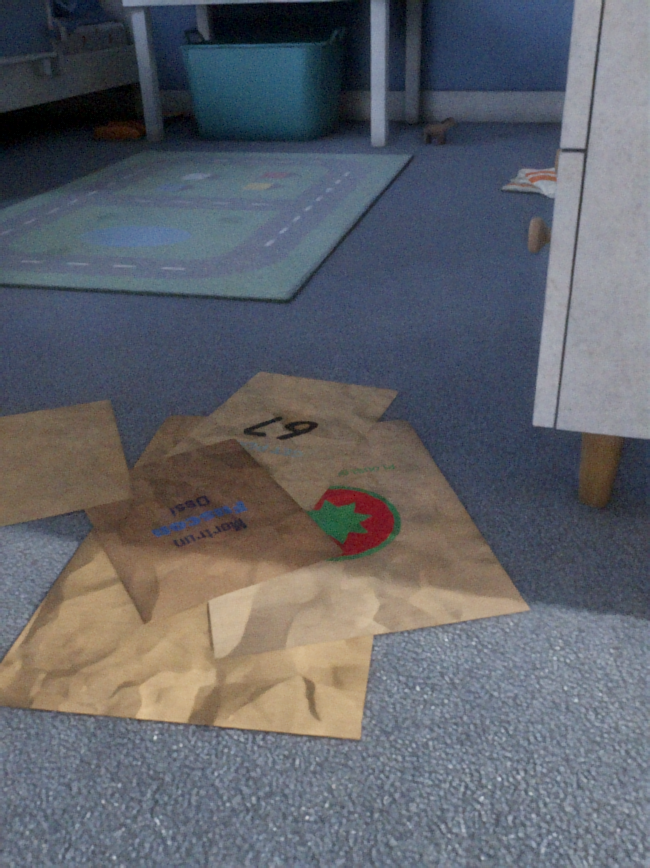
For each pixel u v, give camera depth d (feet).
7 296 4.392
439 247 4.946
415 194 6.186
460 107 9.175
